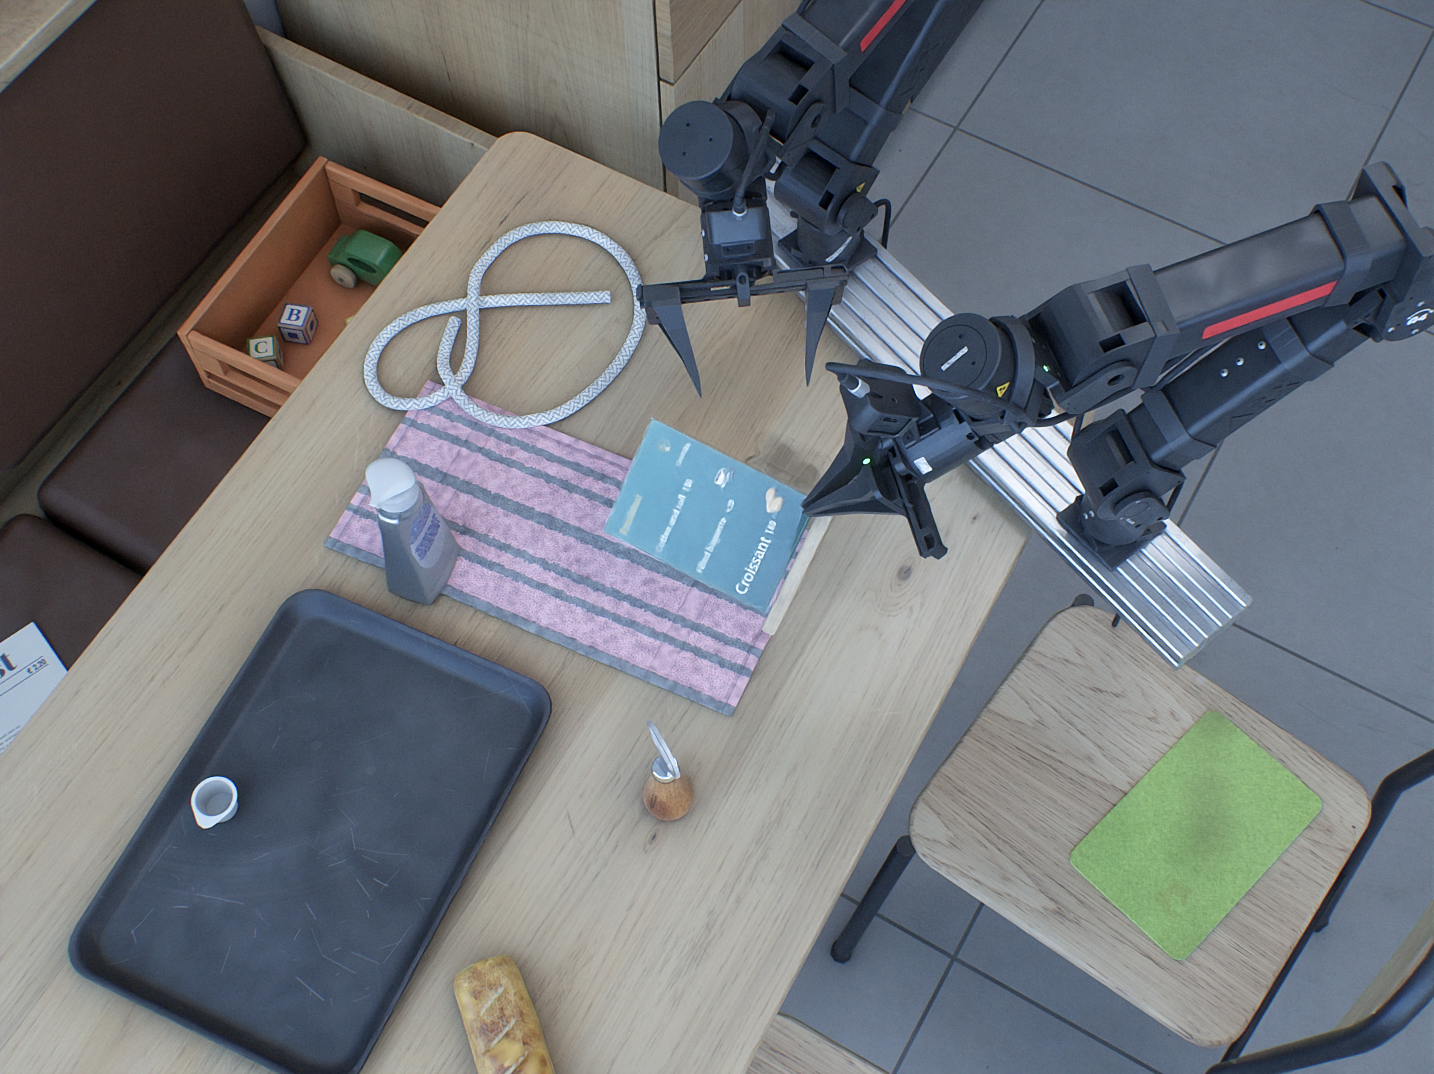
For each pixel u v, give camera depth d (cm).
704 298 135.8
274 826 138.8
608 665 146.0
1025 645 227.6
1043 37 280.5
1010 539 151.9
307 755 141.7
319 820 139.0
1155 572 146.9
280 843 138.1
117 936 134.5
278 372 180.7
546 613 148.0
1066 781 170.7
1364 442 242.8
